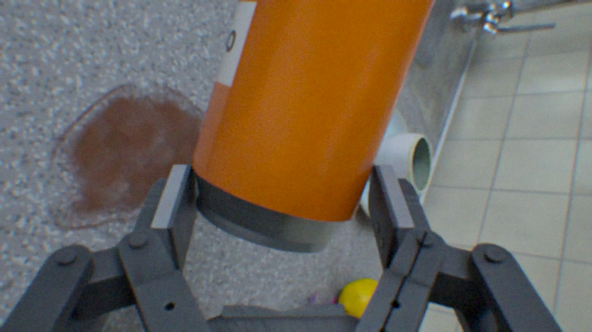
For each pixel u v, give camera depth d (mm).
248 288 392
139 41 300
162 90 315
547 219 572
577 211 560
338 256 508
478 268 120
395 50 137
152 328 97
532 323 106
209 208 152
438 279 127
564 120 657
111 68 285
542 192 600
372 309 102
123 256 122
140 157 303
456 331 537
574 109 661
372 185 166
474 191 653
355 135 139
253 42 136
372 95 138
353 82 133
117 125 289
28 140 248
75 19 266
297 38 129
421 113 679
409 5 134
